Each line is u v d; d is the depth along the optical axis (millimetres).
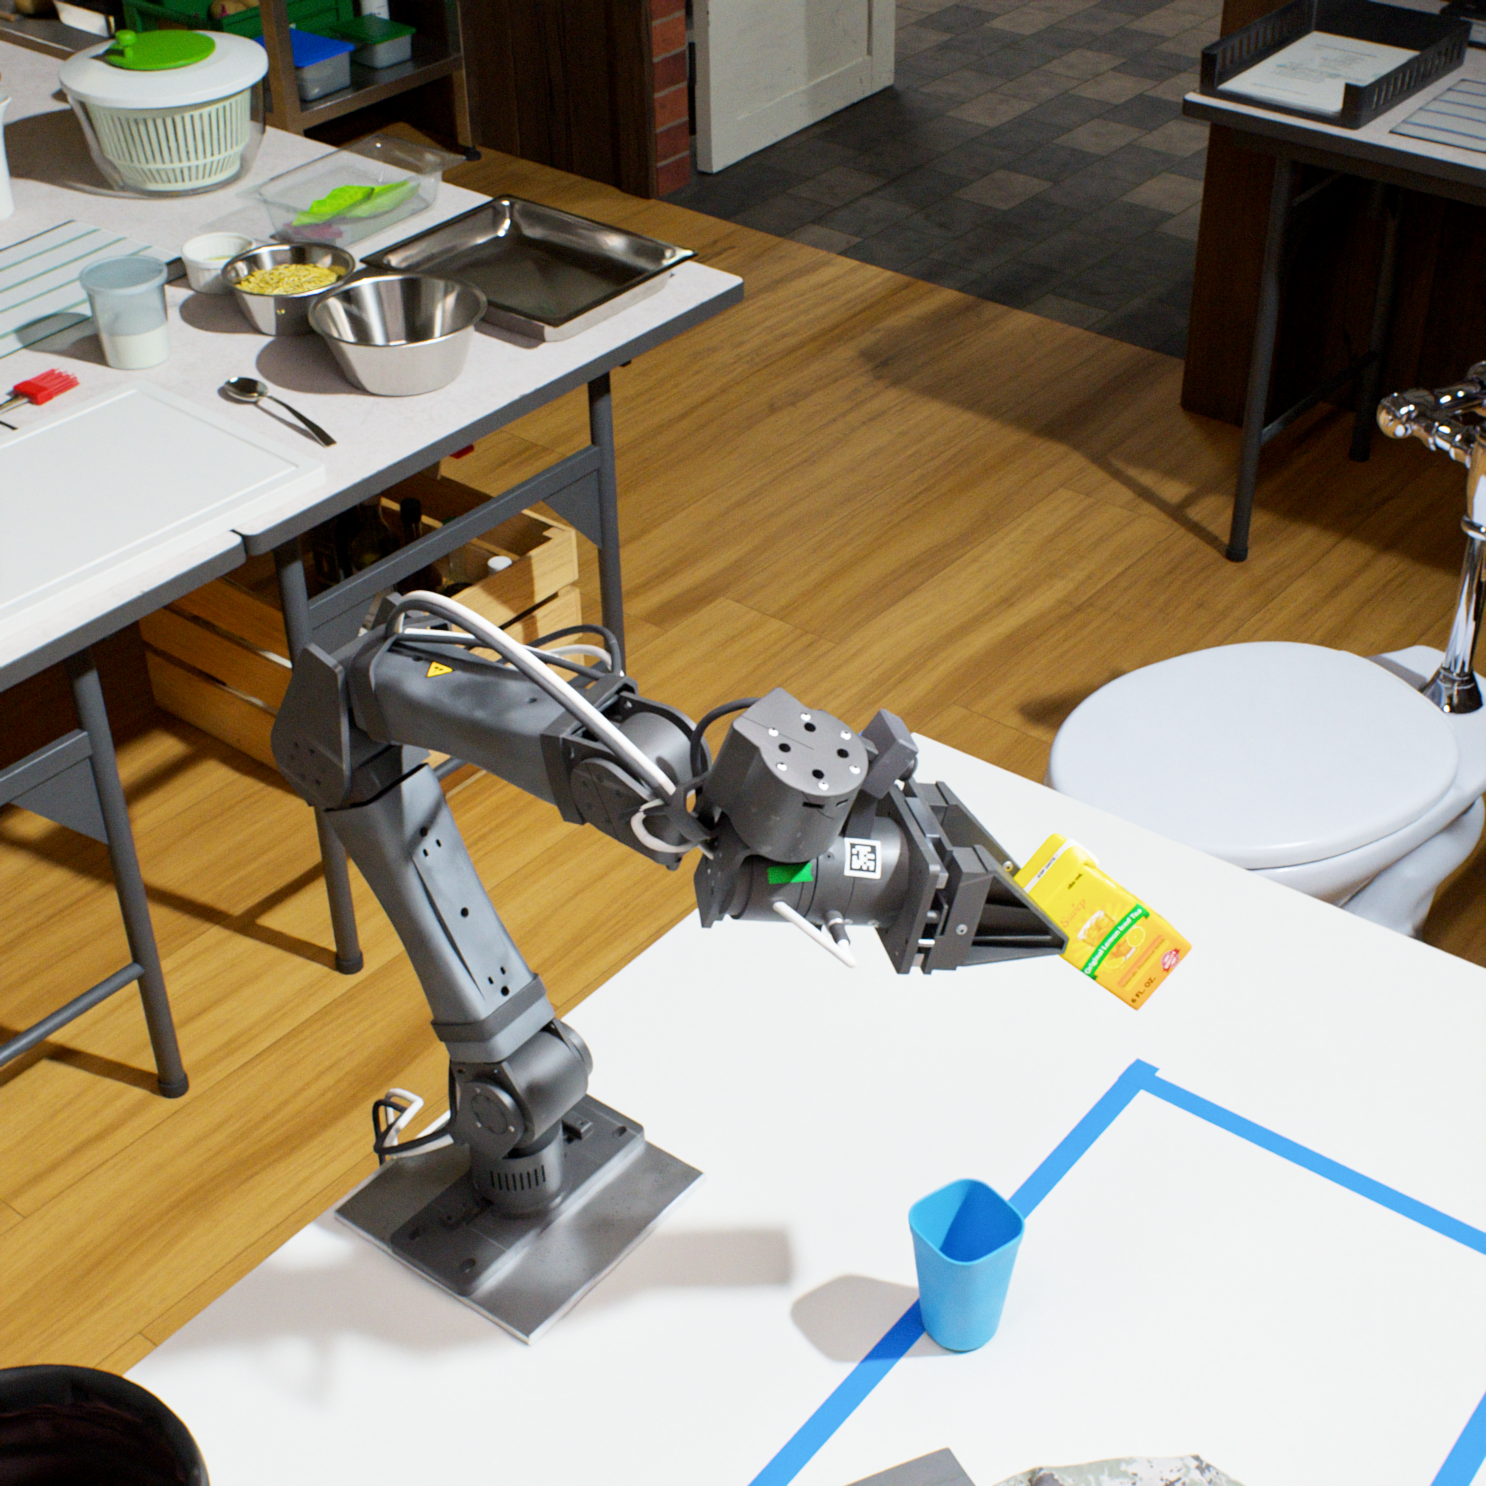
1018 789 1966
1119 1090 1662
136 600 2192
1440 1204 1566
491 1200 1545
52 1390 1170
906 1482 1385
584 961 2866
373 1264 1538
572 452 3981
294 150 3158
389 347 2454
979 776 1983
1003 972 1771
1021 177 4991
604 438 2859
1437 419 2530
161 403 2489
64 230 2918
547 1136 1531
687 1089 1671
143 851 3068
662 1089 1671
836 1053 1700
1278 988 1750
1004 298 4475
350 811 1413
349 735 1392
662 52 4770
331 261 2717
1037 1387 1445
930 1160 1608
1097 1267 1525
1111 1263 1528
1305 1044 1699
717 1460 1403
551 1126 1539
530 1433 1422
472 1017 1447
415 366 2492
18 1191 2560
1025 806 1946
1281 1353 1463
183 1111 2660
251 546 2293
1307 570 3612
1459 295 3817
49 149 3178
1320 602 3533
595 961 2866
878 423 4050
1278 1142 1616
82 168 3117
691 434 4028
